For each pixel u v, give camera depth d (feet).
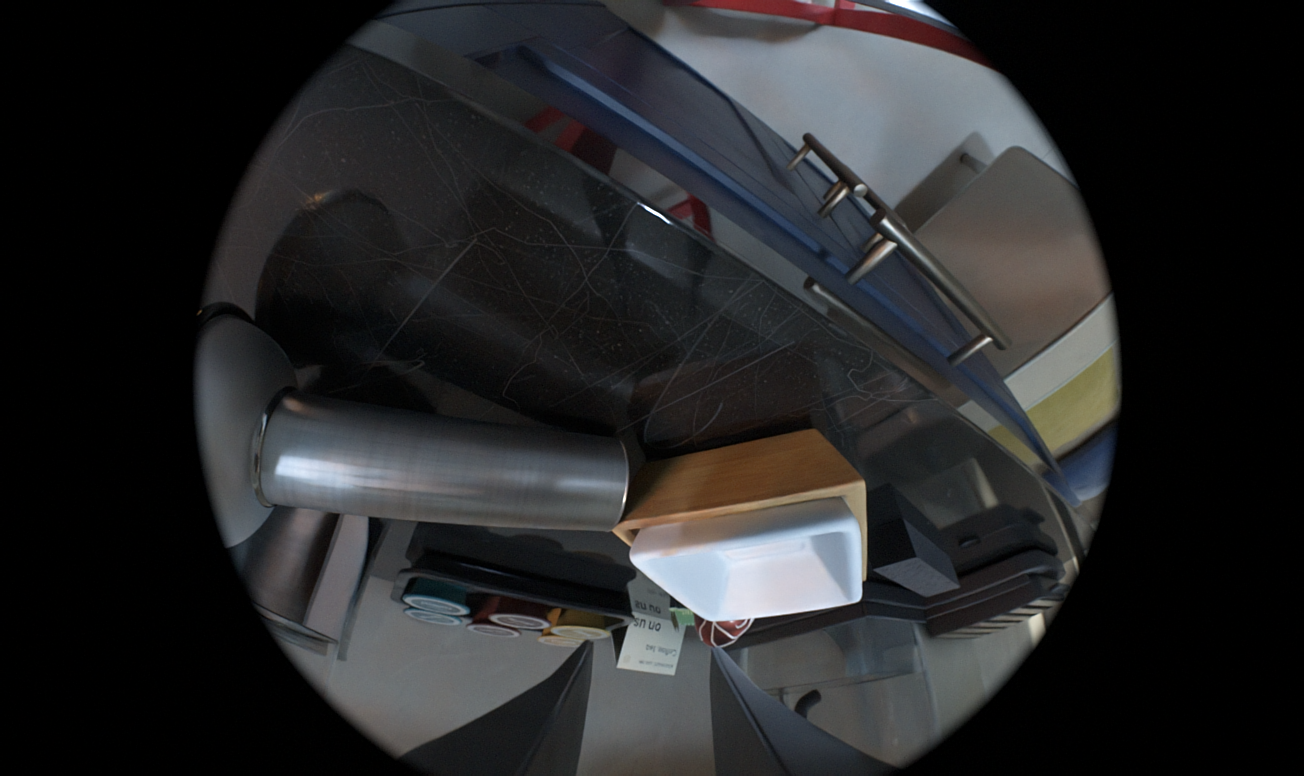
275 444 0.339
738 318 0.418
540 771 0.198
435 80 0.264
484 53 0.477
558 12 1.028
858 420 0.541
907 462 0.620
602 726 1.304
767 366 0.469
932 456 0.608
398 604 1.205
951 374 1.004
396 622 1.170
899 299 1.073
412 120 0.280
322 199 0.321
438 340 0.445
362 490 0.374
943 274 0.762
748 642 1.233
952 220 2.543
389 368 0.479
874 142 2.822
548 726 0.224
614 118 0.665
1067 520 0.847
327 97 0.259
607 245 0.360
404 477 0.389
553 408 0.530
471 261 0.372
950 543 0.890
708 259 0.369
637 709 1.403
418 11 0.475
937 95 2.529
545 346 0.450
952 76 2.412
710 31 2.359
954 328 1.663
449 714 1.090
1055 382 1.927
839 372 0.474
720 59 2.481
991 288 2.139
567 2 1.320
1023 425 1.324
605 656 1.469
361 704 0.965
